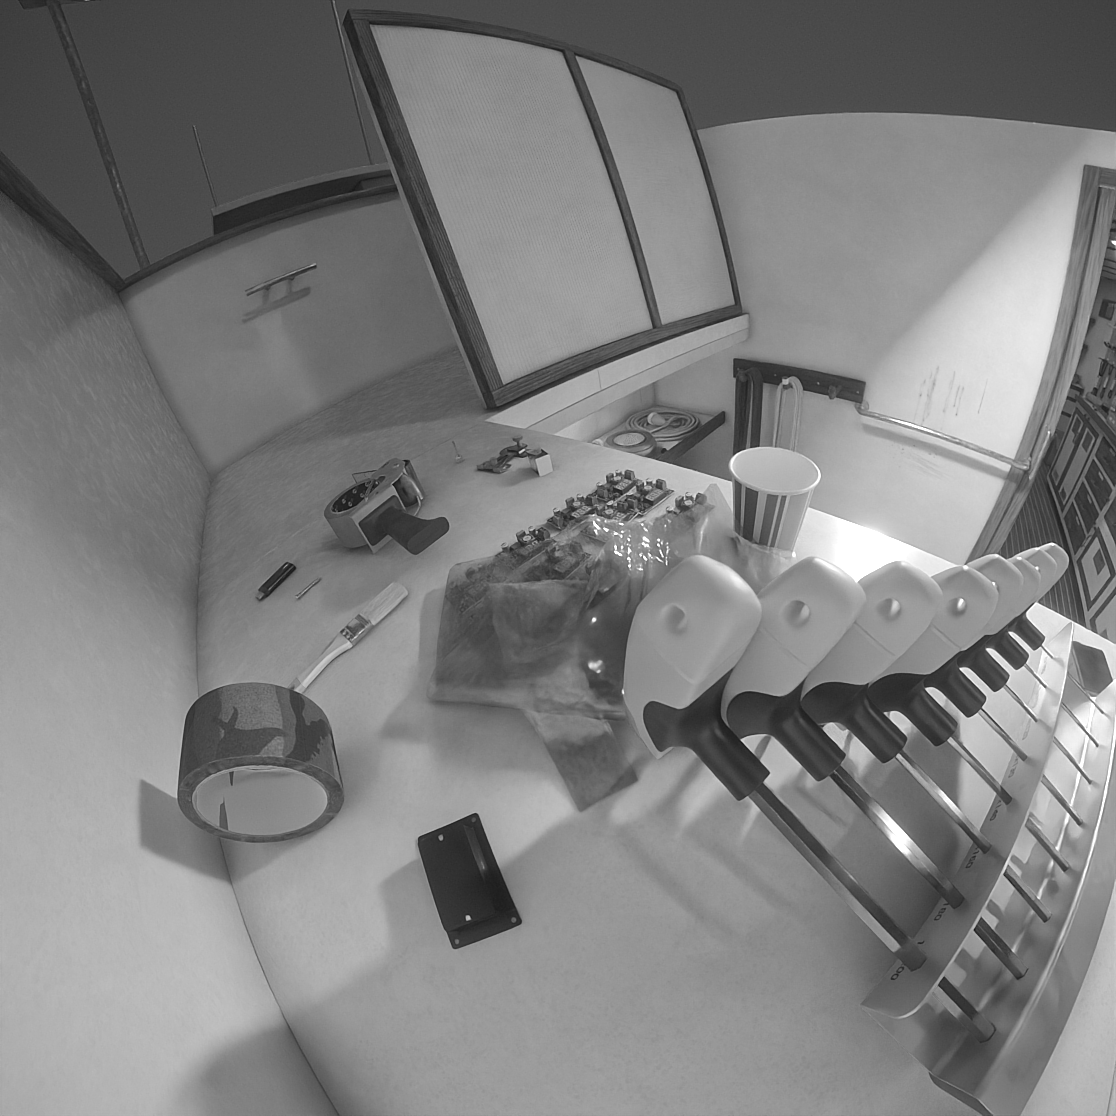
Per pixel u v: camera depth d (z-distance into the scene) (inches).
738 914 6.07
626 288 36.29
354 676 12.68
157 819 6.16
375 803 9.13
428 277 55.50
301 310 43.98
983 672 5.93
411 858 7.94
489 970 5.85
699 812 7.95
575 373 35.66
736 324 51.79
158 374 32.46
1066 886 2.59
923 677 5.11
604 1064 4.10
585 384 35.69
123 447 16.34
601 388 37.42
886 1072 2.52
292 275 38.73
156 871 4.86
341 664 13.19
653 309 39.11
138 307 26.31
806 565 4.23
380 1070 3.83
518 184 24.96
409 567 16.87
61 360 9.51
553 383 34.17
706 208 41.62
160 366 32.24
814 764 5.44
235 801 7.64
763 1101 2.88
